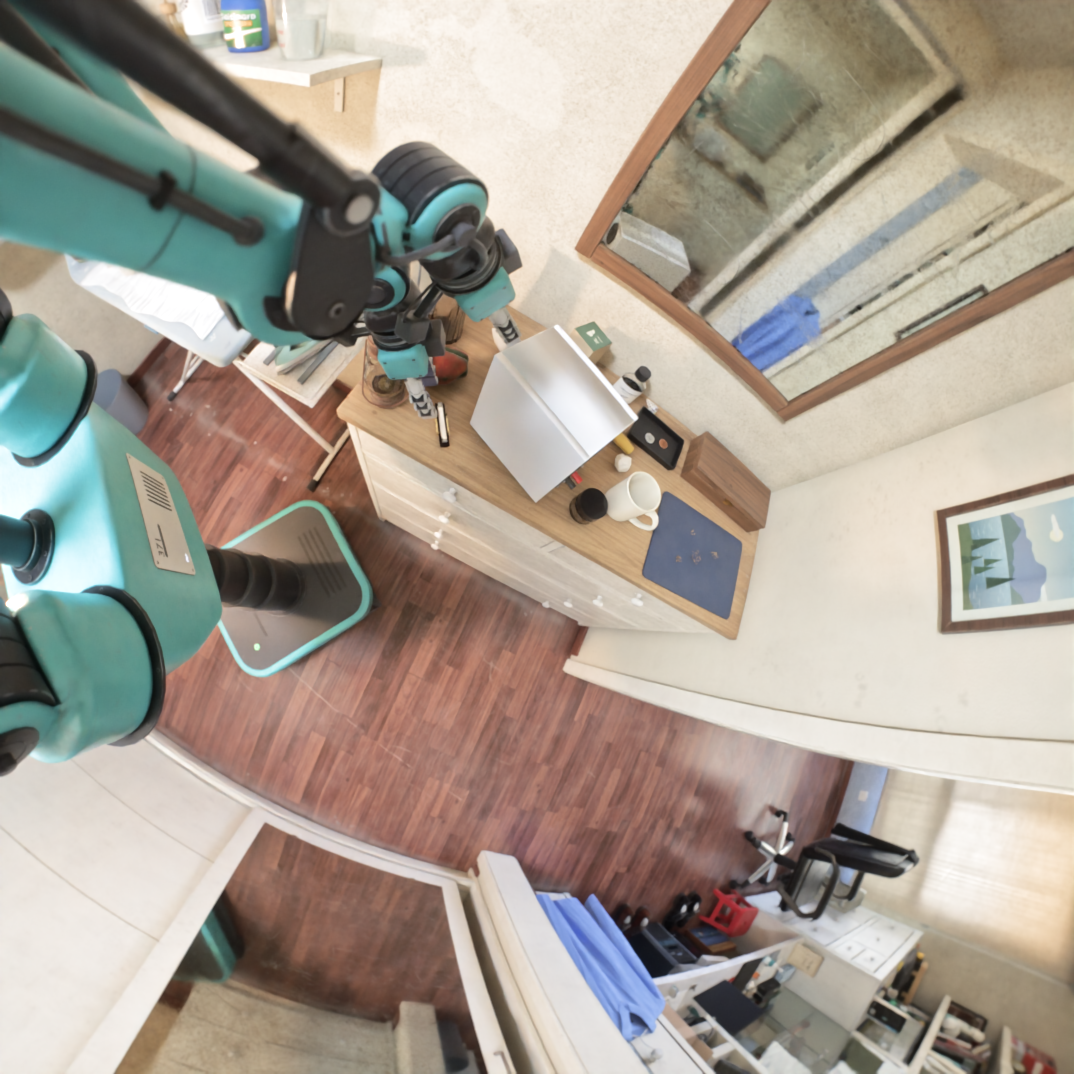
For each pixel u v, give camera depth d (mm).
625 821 1525
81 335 609
